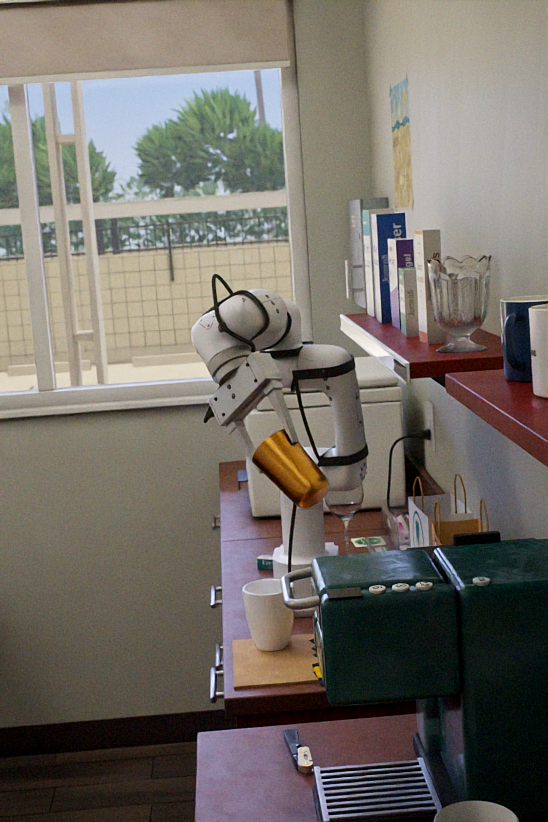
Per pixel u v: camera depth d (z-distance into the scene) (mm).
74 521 3638
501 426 1202
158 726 3750
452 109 2293
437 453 2743
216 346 1906
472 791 1331
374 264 2465
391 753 1607
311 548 2213
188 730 3758
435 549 1456
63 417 3585
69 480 3617
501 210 1963
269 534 2758
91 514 3637
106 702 3736
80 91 6000
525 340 1354
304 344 2186
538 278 1767
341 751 1623
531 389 1318
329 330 3586
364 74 3472
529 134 1758
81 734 3741
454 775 1404
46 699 3724
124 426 3599
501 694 1313
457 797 1415
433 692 1308
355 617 1289
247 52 3410
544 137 1681
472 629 1299
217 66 3406
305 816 1455
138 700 3740
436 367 1773
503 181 1935
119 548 3659
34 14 3363
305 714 1850
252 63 3410
